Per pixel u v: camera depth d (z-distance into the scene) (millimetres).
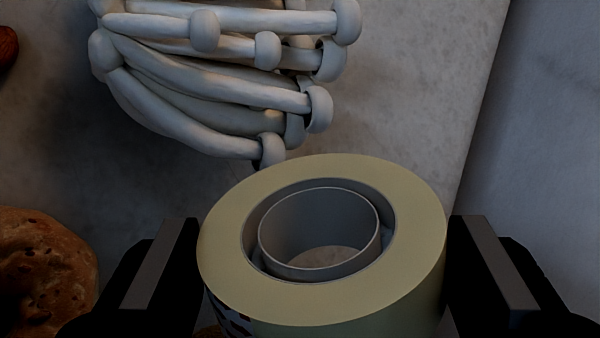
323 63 243
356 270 120
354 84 311
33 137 248
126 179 261
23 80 248
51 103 251
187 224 126
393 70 322
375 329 108
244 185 144
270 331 109
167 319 106
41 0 253
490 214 401
